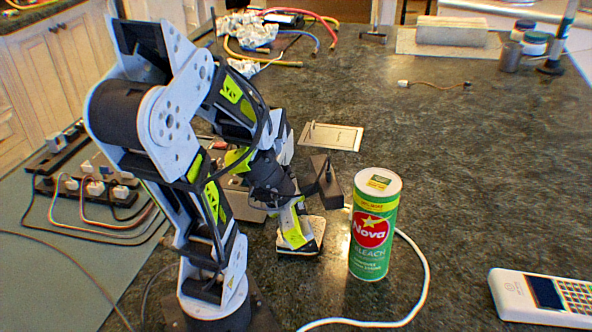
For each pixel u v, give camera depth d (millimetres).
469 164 946
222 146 877
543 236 765
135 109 334
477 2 1961
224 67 414
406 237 761
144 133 335
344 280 695
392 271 708
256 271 714
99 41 2458
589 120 1086
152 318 646
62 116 2253
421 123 1095
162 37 348
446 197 857
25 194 892
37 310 660
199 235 558
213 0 3114
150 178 428
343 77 1334
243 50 1543
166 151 369
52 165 952
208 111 541
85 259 742
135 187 890
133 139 343
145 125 335
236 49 1552
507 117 1108
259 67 1334
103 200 851
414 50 1494
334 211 830
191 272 586
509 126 1072
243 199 775
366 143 1025
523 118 1102
